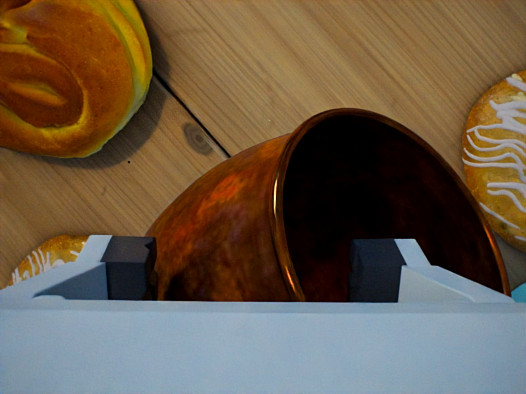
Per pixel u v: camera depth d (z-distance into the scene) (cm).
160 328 9.6
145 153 37.8
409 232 21.0
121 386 8.3
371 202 21.3
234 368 8.7
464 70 34.6
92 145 34.8
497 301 12.2
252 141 36.9
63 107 33.0
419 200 20.0
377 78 35.3
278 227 13.6
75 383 8.3
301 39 35.4
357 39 35.0
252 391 8.3
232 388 8.3
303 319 9.9
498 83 33.9
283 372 8.7
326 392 8.3
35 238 39.9
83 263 13.6
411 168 19.2
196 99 36.8
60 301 10.4
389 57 35.0
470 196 18.6
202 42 36.1
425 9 34.2
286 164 14.5
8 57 32.5
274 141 16.5
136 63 34.0
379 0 34.4
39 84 33.0
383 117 17.5
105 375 8.5
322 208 22.3
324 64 35.5
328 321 9.9
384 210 21.2
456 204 18.9
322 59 35.4
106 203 38.8
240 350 9.1
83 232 39.4
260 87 36.2
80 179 38.7
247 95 36.4
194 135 37.2
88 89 32.7
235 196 15.3
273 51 35.7
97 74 32.6
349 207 21.9
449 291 12.8
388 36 34.8
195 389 8.3
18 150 35.5
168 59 36.5
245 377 8.6
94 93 32.8
